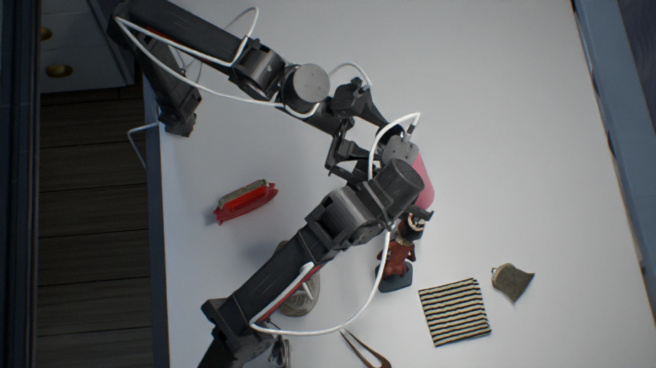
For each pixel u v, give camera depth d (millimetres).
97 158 2632
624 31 819
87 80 2590
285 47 1845
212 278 1655
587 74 1806
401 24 1861
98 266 2502
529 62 1820
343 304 1631
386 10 1875
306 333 1164
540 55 1825
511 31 1849
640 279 1638
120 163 2624
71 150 2644
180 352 1602
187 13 1361
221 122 1780
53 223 2555
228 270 1660
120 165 2622
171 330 1618
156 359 1601
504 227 1682
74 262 2508
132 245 2524
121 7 1351
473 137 1756
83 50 2436
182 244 1682
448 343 1597
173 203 1715
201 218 1702
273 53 1342
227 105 1795
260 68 1330
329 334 1610
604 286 1634
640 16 1530
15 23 862
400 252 1538
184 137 1769
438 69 1817
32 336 755
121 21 1342
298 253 1160
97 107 2698
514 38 1842
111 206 2572
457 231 1681
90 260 2509
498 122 1768
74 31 2344
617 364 1579
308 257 1154
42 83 2584
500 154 1741
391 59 1829
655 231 743
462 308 1619
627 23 1588
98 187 2598
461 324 1606
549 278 1642
